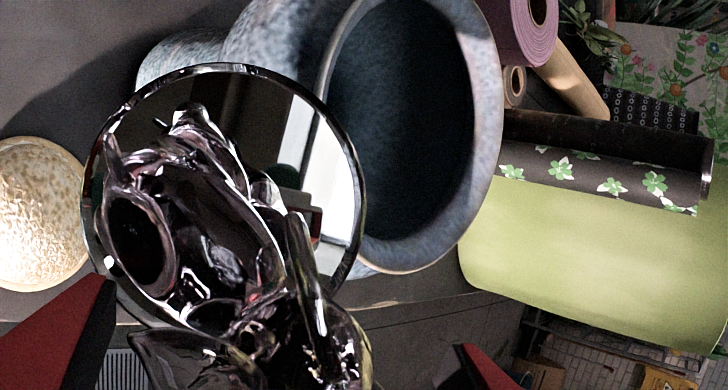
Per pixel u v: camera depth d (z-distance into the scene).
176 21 0.310
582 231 0.521
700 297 0.411
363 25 0.244
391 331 2.141
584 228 0.520
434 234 0.214
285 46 0.152
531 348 3.529
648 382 2.927
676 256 0.433
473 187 0.230
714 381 2.564
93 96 0.275
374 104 0.273
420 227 0.218
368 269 0.206
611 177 0.379
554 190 0.562
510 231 0.590
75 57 0.258
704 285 0.405
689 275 0.419
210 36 0.259
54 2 0.236
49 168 0.234
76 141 0.272
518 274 0.598
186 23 0.316
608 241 0.495
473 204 0.228
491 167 0.233
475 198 0.229
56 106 0.255
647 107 0.930
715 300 0.396
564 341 3.586
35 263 0.226
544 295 0.583
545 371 3.402
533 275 0.579
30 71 0.235
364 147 0.275
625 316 0.501
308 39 0.155
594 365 3.357
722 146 0.926
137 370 1.209
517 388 0.068
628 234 0.480
